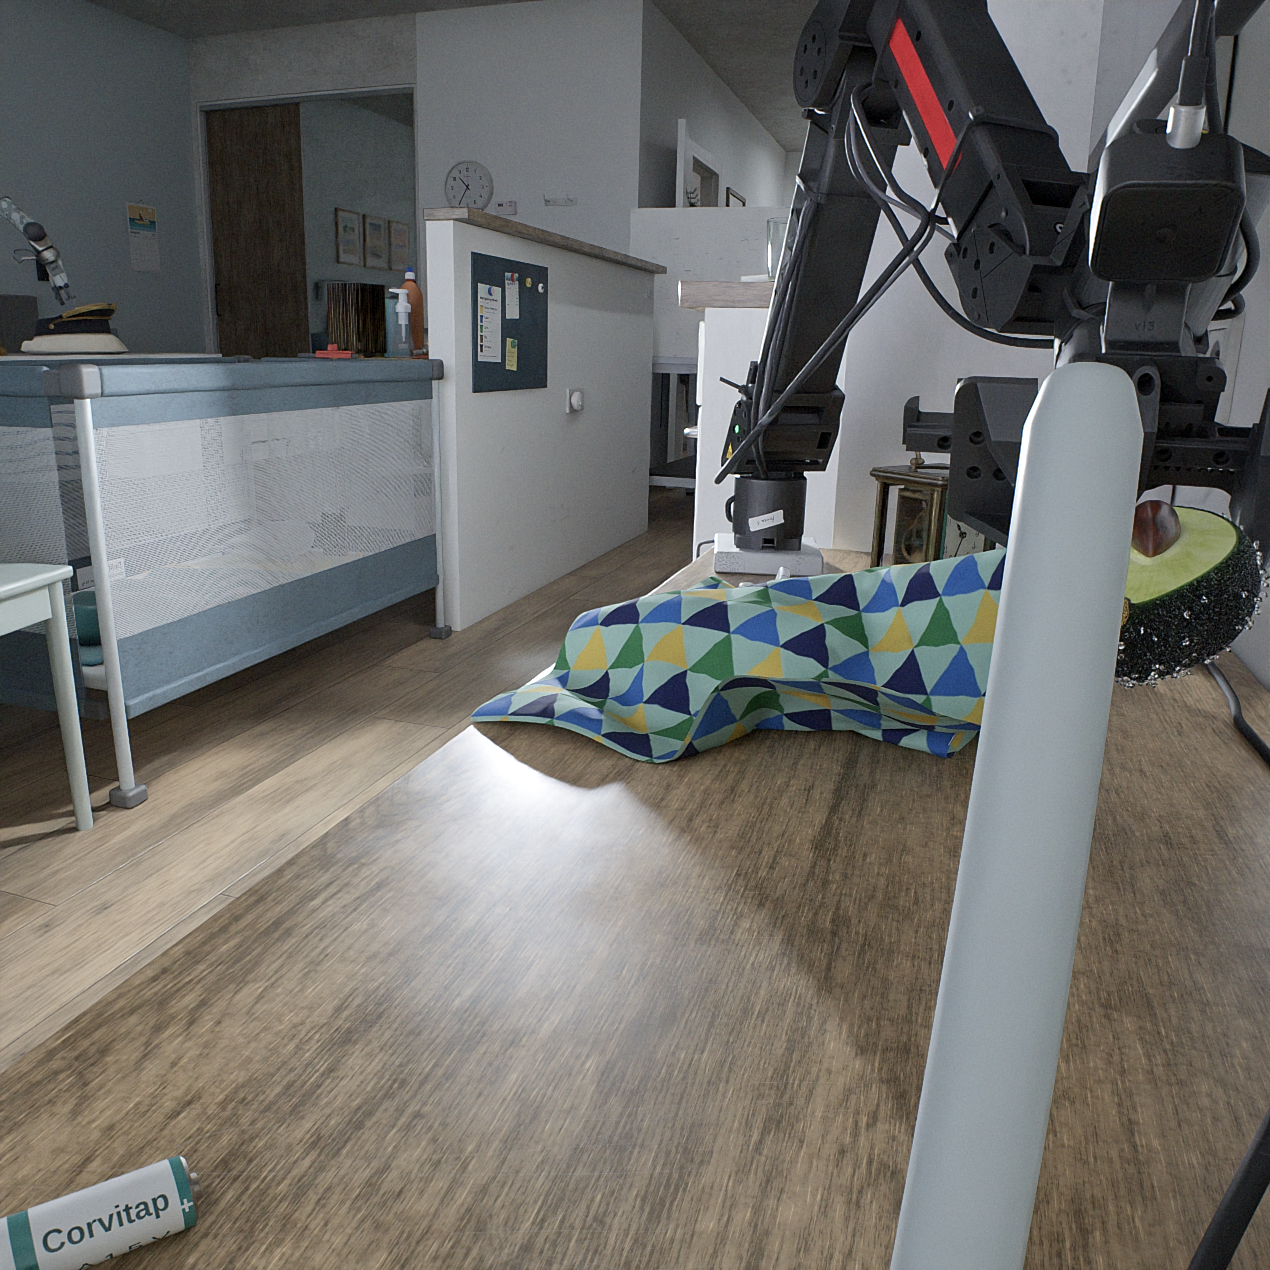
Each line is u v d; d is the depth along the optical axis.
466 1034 0.266
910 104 0.557
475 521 2.937
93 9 5.404
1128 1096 0.246
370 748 2.059
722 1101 0.244
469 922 0.319
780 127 8.392
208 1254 0.196
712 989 0.288
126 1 5.379
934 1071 0.081
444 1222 0.206
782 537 0.834
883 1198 0.215
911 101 0.556
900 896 0.340
